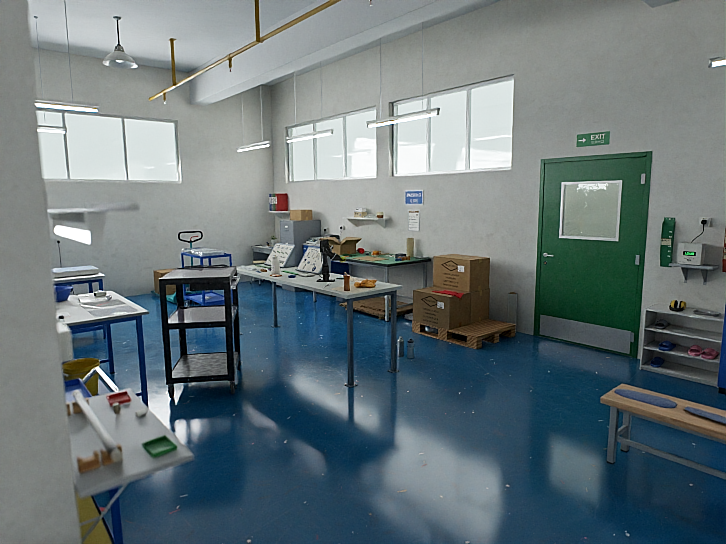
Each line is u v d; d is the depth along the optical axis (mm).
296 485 2845
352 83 8071
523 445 3282
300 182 9549
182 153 9019
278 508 2631
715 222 4398
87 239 1248
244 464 3077
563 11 5270
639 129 4809
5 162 1104
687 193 4546
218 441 3376
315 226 9057
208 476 2944
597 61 5051
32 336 1174
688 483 2812
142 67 8412
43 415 1206
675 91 4537
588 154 5220
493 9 5924
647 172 4787
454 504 2652
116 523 1967
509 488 2793
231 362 4116
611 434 3014
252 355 5265
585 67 5152
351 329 4304
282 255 6042
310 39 5965
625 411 2945
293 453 3209
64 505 1257
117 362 5063
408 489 2796
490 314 6404
